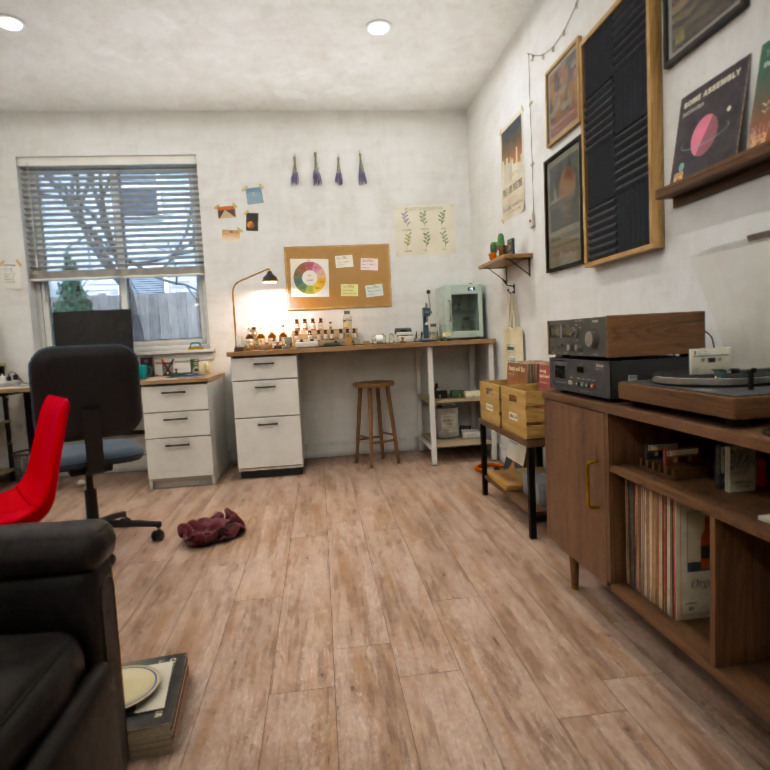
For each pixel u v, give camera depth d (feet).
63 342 13.466
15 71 11.715
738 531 3.981
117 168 14.445
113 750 3.235
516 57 11.220
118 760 3.307
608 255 7.946
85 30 10.356
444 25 10.794
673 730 4.301
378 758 4.166
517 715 4.557
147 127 14.026
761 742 4.133
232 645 5.841
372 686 5.033
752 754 4.024
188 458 12.510
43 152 13.787
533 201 10.752
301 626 6.160
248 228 14.478
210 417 12.614
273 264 14.625
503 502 10.286
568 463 6.246
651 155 6.745
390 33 10.981
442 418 14.192
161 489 12.512
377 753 4.216
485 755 4.142
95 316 13.509
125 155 14.031
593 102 8.125
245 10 9.987
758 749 4.067
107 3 9.588
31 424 13.941
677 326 5.385
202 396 12.449
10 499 6.608
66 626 3.398
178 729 4.569
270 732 4.503
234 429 14.811
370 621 6.193
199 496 11.760
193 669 5.440
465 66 12.488
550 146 9.806
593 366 5.653
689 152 6.129
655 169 6.762
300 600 6.783
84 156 13.955
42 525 3.522
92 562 3.408
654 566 4.978
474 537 8.591
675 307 6.718
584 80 8.319
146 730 4.275
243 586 7.259
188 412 12.438
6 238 13.828
